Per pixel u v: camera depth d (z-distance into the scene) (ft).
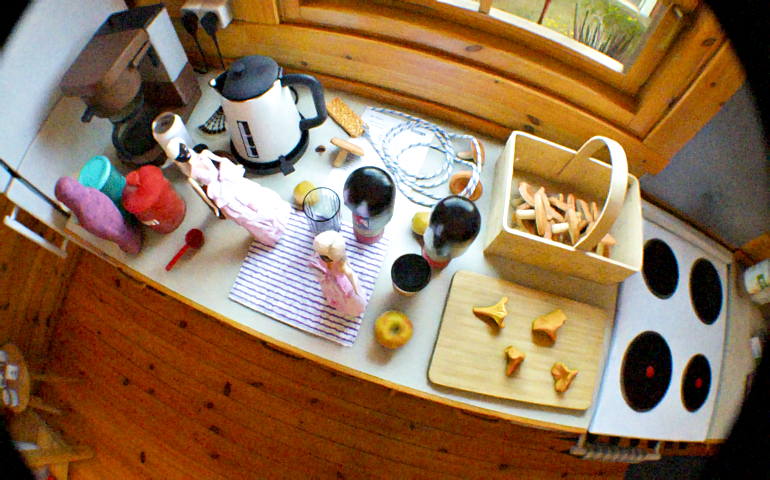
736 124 1.349
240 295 2.264
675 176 2.104
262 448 4.471
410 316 2.247
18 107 1.590
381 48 2.250
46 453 2.957
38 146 1.943
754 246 2.088
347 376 4.873
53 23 1.562
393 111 2.746
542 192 2.350
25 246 3.965
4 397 2.853
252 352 4.960
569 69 1.995
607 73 1.888
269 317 2.234
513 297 2.227
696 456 3.957
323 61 2.627
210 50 2.821
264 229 2.210
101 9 1.970
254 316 2.234
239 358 4.921
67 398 4.452
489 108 2.497
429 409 4.713
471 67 2.151
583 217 2.333
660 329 2.198
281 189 2.536
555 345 2.113
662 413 1.952
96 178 1.926
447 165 2.612
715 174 1.813
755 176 1.519
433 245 1.950
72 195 1.528
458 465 4.406
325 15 2.178
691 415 1.906
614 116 2.003
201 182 1.822
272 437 4.539
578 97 2.029
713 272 2.324
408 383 2.105
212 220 2.454
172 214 2.294
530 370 2.063
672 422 1.911
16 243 3.760
